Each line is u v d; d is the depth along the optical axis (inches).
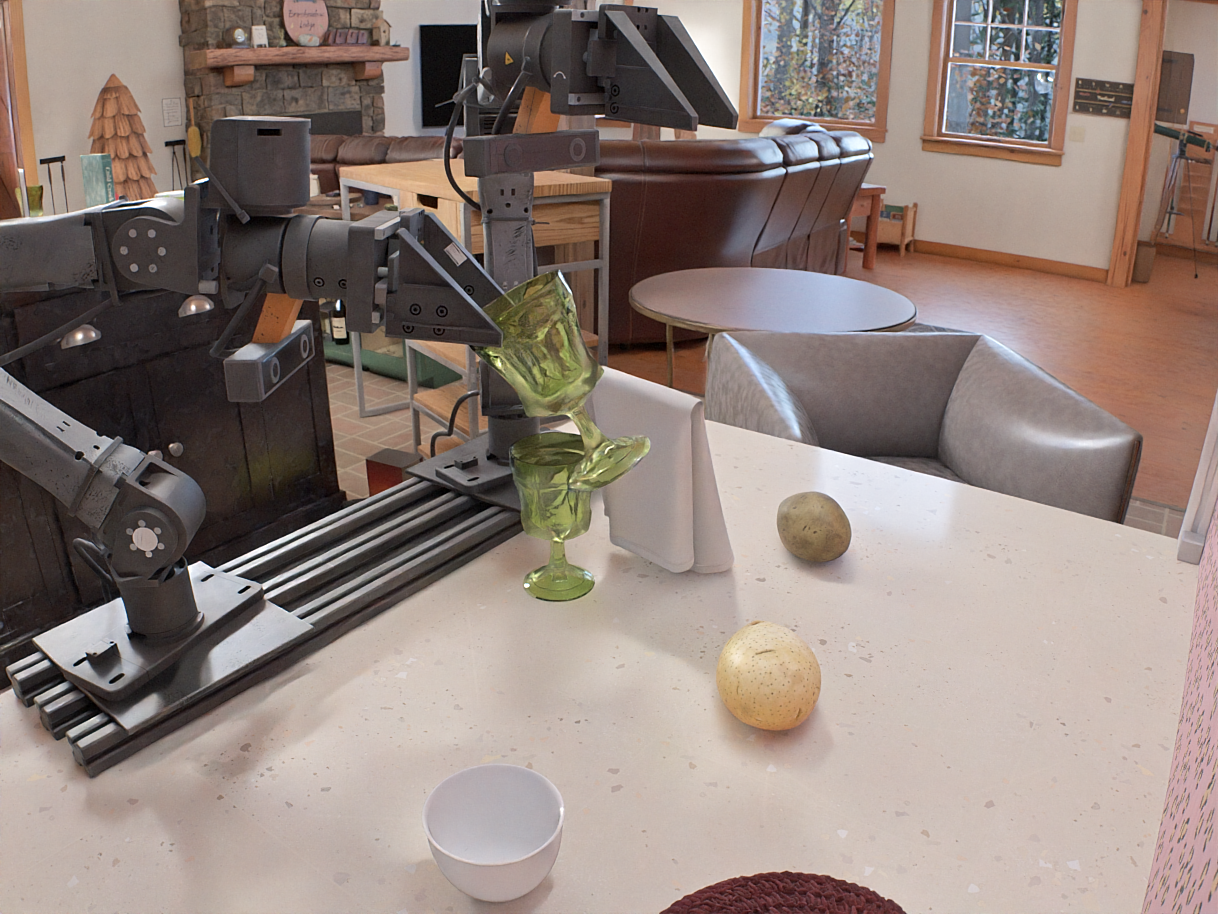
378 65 270.72
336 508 106.28
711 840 23.36
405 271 23.13
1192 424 145.58
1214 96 293.14
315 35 247.18
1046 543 39.00
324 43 250.94
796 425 60.76
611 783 25.39
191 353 84.73
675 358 172.84
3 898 19.51
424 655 30.98
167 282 23.05
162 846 22.06
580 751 26.64
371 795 24.57
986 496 43.55
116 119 207.75
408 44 303.39
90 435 26.32
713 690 29.49
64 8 201.29
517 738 27.12
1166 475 124.76
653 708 28.60
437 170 118.87
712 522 34.05
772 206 176.53
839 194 214.31
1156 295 248.87
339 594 32.29
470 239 98.99
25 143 203.48
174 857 21.75
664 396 30.30
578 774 25.71
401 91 307.01
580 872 22.27
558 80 23.35
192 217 22.48
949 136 276.90
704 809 24.45
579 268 108.85
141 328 79.72
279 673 29.65
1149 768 25.23
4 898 19.52
